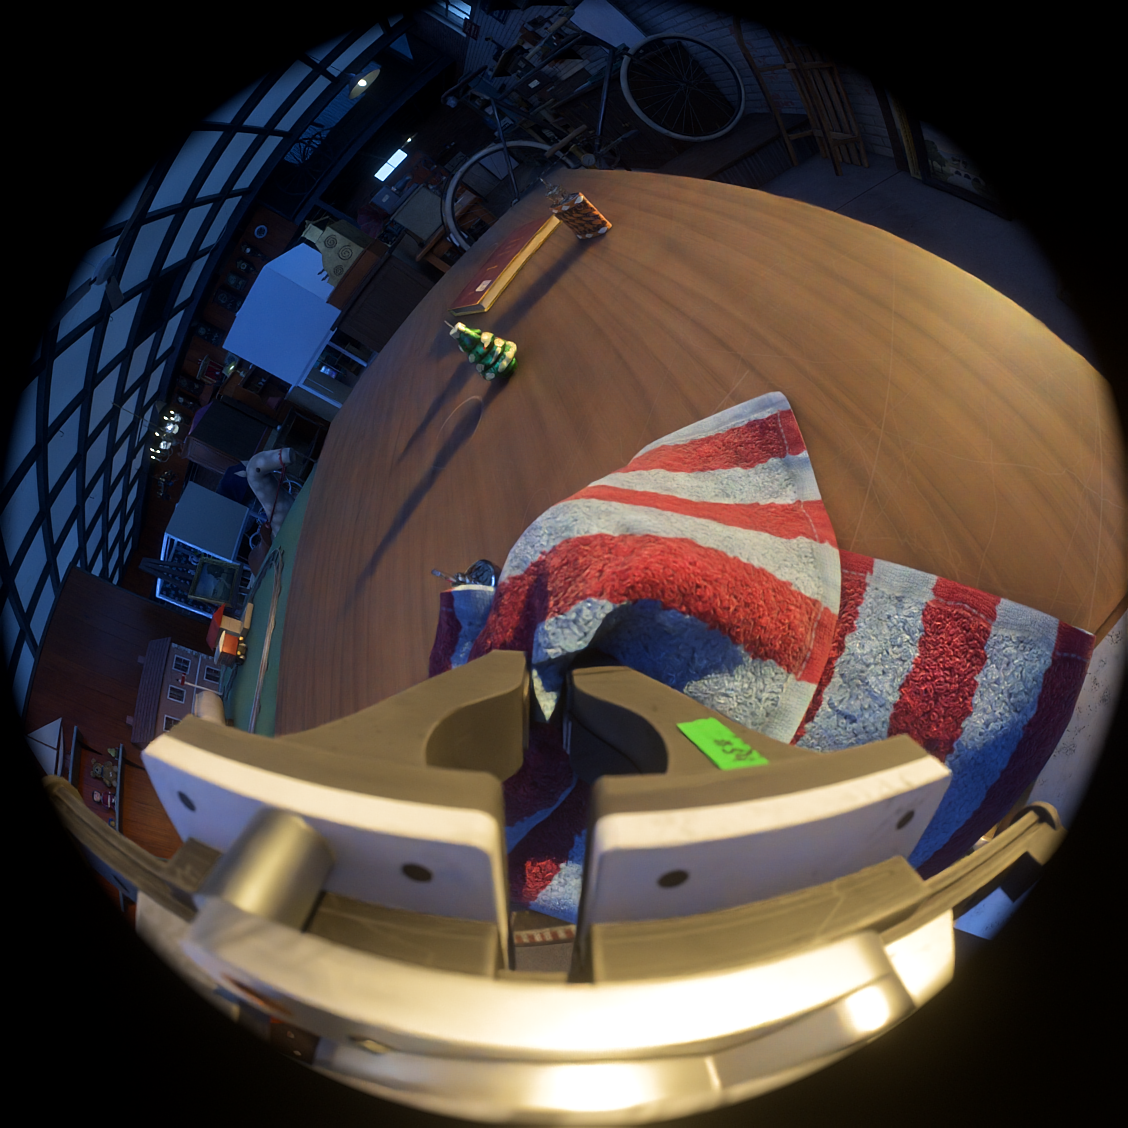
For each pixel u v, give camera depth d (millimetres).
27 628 1806
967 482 96
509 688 82
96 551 4117
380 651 310
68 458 2321
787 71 797
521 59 2164
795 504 133
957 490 98
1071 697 50
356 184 6022
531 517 238
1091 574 56
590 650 106
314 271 2608
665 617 94
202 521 3579
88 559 3860
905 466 114
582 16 1041
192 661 2187
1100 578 53
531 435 269
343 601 405
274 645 689
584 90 1512
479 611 126
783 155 1181
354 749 54
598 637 94
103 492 3818
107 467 3604
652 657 99
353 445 627
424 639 271
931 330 113
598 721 80
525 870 114
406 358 613
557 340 296
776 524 127
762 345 171
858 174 965
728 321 190
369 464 509
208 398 5962
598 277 296
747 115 1306
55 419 1739
